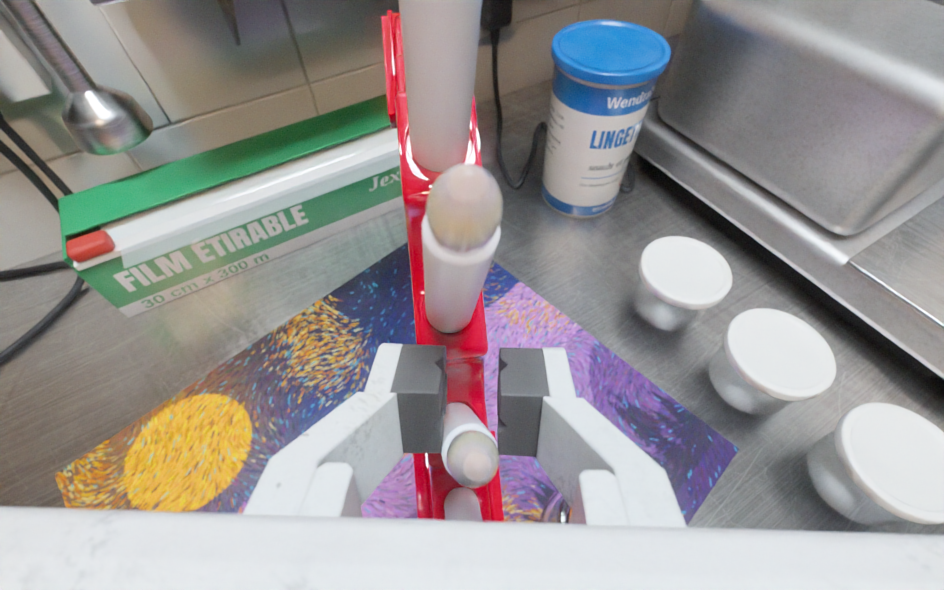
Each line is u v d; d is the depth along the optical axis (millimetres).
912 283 370
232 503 332
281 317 434
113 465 349
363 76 553
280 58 491
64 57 350
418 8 66
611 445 75
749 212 447
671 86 474
